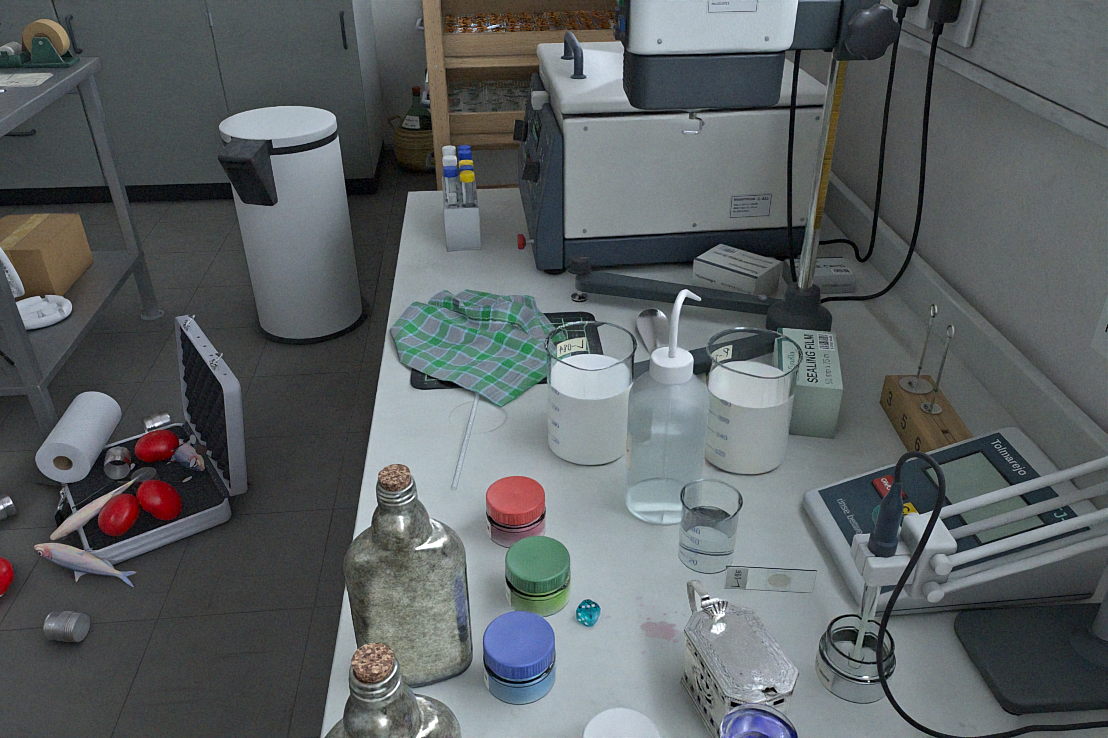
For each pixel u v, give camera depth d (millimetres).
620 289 1217
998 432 849
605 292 1226
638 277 1237
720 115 1217
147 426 2494
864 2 917
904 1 1132
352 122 3905
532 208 1330
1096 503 873
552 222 1271
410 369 1107
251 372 2825
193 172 3965
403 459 951
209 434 2343
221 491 2236
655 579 798
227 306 3210
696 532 778
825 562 814
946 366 1100
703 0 884
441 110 1796
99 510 2124
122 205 2929
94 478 2295
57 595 2023
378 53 4473
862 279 1308
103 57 3695
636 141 1223
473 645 736
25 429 2573
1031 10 927
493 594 784
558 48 1443
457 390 1065
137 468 2327
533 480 845
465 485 913
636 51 911
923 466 844
